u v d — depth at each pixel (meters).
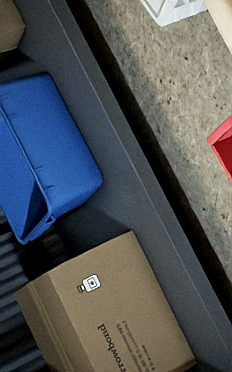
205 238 2.213
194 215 2.218
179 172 2.207
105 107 2.060
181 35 2.011
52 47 2.155
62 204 2.106
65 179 2.115
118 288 2.080
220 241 2.164
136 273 2.110
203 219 2.192
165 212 2.032
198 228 2.223
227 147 0.624
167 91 2.130
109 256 2.095
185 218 2.256
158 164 2.272
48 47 2.172
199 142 2.095
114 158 2.095
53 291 2.038
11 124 2.109
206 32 1.935
